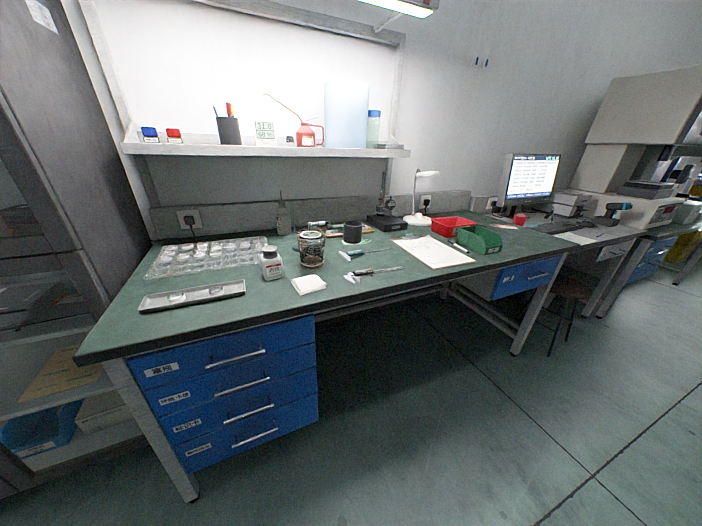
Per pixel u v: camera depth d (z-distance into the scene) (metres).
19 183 0.544
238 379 0.742
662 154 1.688
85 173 0.716
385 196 1.455
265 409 0.847
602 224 1.693
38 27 0.634
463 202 1.735
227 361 0.653
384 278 0.844
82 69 0.800
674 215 1.811
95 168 0.771
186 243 1.020
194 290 0.730
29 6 0.616
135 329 0.587
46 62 0.639
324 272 0.868
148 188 1.002
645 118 1.613
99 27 0.784
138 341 0.553
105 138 0.865
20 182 0.544
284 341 0.751
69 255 0.631
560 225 1.596
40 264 0.617
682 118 1.486
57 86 0.664
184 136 0.993
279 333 0.730
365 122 1.081
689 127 1.470
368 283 0.811
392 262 0.959
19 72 0.548
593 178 1.931
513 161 1.558
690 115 1.464
